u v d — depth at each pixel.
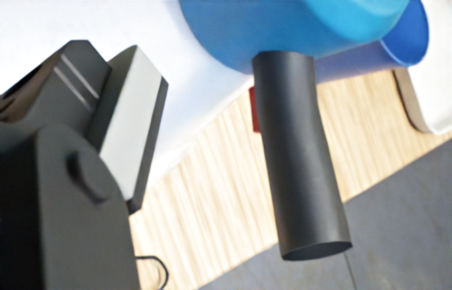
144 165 0.086
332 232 0.384
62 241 0.061
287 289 1.940
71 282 0.059
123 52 0.110
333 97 0.733
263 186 0.663
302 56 0.417
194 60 0.453
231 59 0.439
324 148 0.405
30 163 0.065
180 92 0.473
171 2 0.442
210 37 0.432
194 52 0.449
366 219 2.158
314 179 0.394
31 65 0.500
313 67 0.421
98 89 0.098
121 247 0.069
